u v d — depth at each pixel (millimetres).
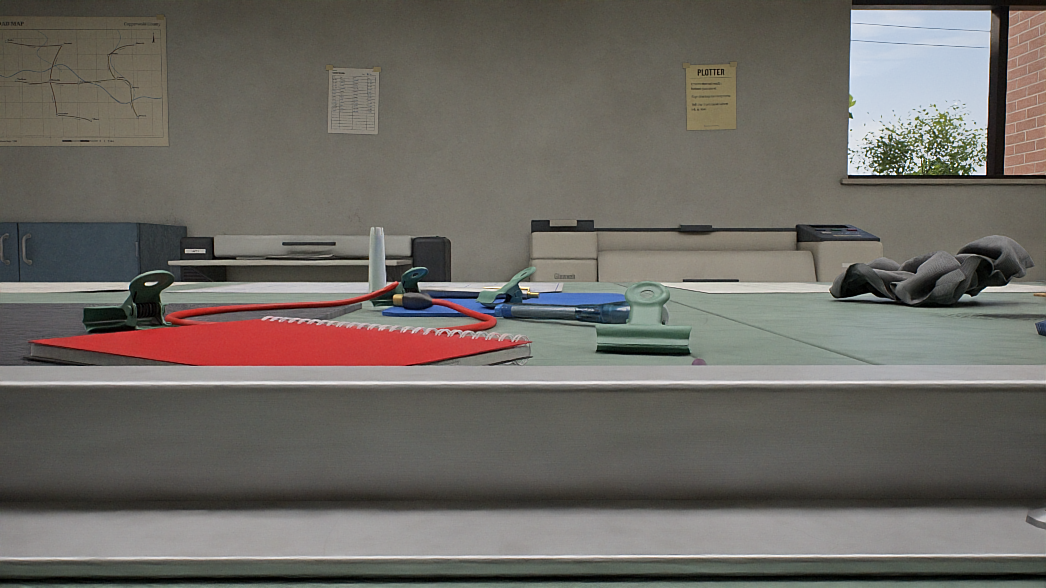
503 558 103
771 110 3443
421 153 3438
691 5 3415
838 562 103
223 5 3395
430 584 102
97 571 102
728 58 3429
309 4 3399
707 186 3458
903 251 3482
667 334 333
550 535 111
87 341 286
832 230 2999
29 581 103
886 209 3472
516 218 3457
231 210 3443
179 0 3392
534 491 128
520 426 127
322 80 3417
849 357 325
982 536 111
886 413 128
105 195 3434
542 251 2850
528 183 3450
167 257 3253
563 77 3426
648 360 315
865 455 128
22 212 3434
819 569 103
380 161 3438
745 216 3467
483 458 127
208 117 3420
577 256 2853
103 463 127
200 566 103
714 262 2897
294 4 3398
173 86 3412
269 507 123
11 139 3414
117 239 2996
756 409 128
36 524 115
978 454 128
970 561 104
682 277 2878
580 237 2849
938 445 128
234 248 2729
